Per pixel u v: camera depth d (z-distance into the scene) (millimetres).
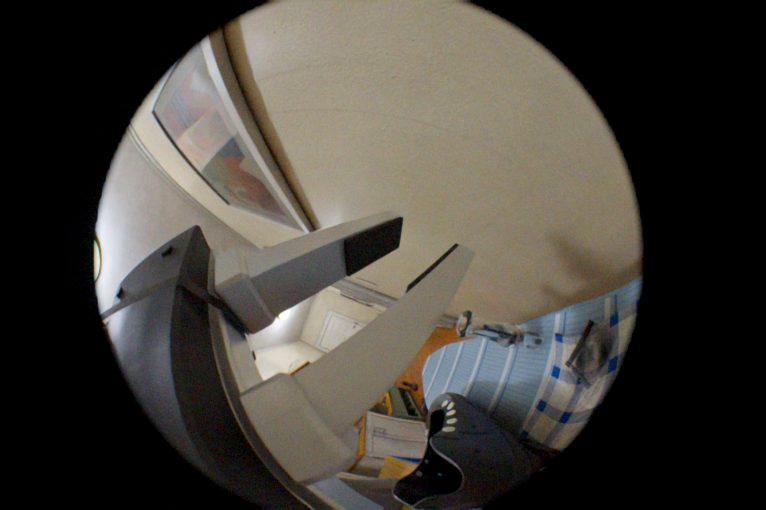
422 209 221
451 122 98
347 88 95
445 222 226
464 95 71
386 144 146
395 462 286
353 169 197
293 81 89
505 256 227
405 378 2717
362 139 149
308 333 3996
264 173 225
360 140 151
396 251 391
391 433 977
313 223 417
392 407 1525
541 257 177
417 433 1012
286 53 56
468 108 79
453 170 143
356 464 580
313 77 86
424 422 1308
